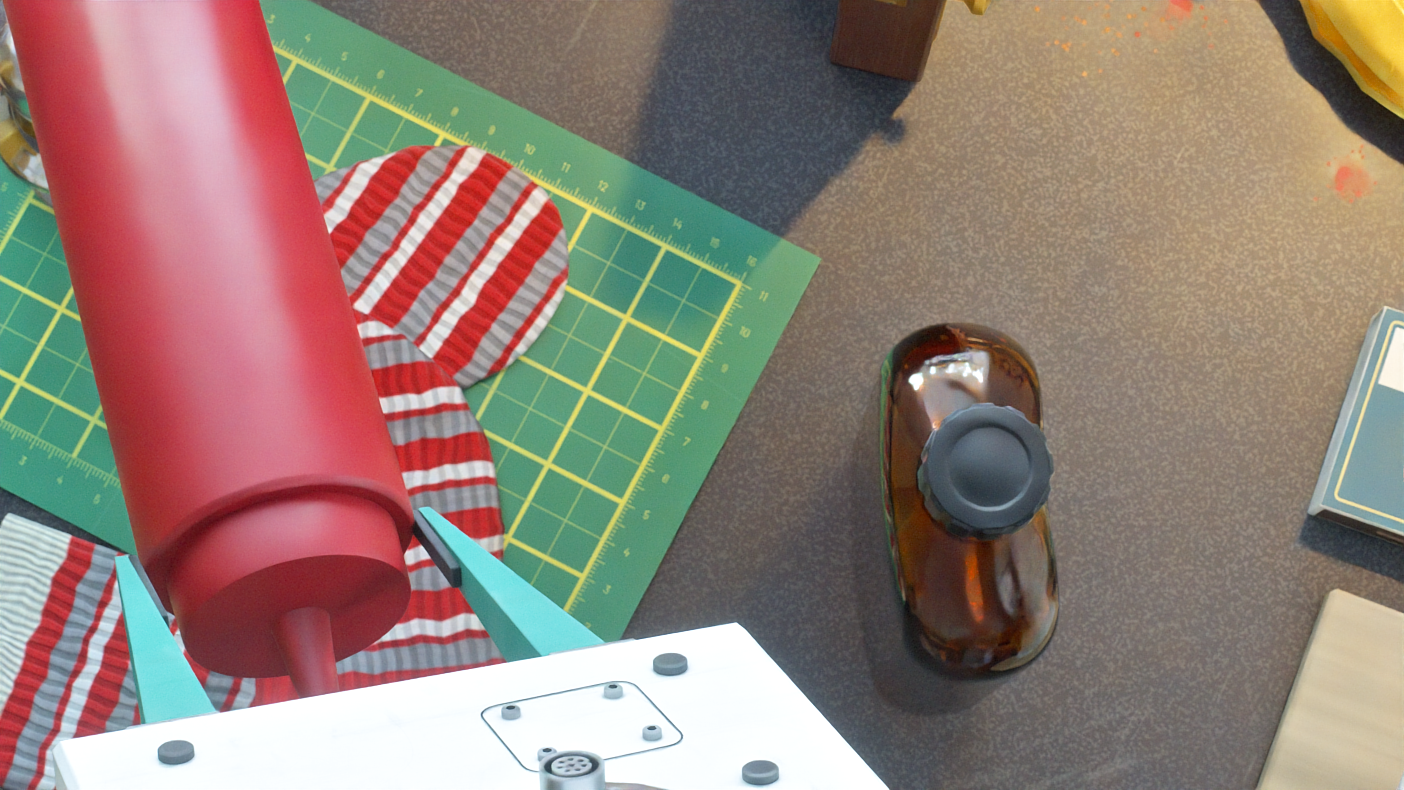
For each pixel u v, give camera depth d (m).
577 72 1.065
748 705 0.584
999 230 1.058
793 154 1.061
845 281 1.055
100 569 1.035
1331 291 1.055
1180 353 1.052
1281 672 1.037
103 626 1.033
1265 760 1.033
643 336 1.050
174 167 0.714
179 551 0.680
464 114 1.060
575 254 1.053
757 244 1.054
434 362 1.041
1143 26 1.068
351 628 0.695
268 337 0.692
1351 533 1.044
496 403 1.046
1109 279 1.056
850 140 1.062
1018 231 1.058
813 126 1.063
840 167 1.061
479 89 1.061
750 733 0.574
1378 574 1.042
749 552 1.042
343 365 0.699
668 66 1.065
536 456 1.044
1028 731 1.034
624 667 0.599
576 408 1.046
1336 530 1.044
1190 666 1.037
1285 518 1.044
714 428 1.045
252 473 0.673
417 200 1.051
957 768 1.032
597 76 1.065
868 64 1.054
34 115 0.747
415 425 1.038
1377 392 1.030
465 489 1.037
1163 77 1.066
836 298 1.054
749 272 1.053
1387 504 1.025
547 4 1.068
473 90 1.061
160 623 0.652
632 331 1.050
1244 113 1.064
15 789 1.027
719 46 1.066
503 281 1.047
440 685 0.595
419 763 0.567
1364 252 1.057
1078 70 1.066
